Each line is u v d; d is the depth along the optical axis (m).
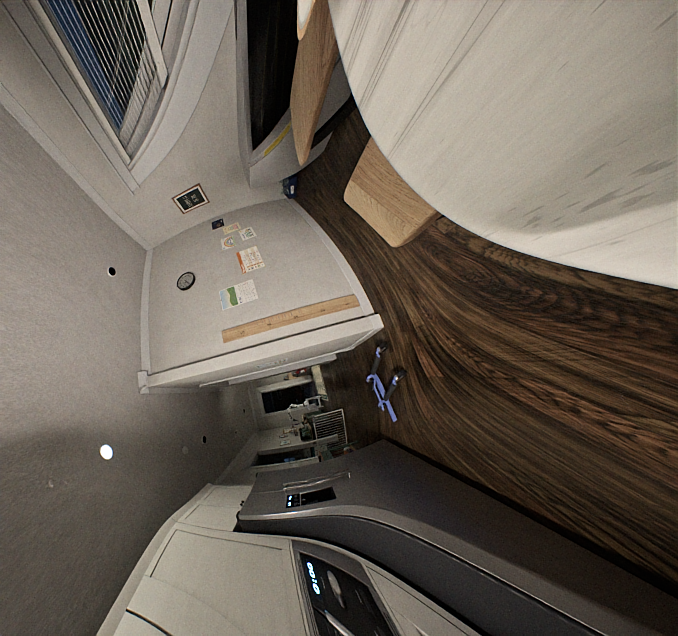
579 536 0.749
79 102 1.272
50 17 1.193
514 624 0.623
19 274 0.930
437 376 0.794
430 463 0.995
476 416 0.737
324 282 1.694
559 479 0.695
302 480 1.251
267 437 6.048
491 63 0.160
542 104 0.143
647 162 0.126
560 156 0.137
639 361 0.544
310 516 0.810
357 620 0.598
